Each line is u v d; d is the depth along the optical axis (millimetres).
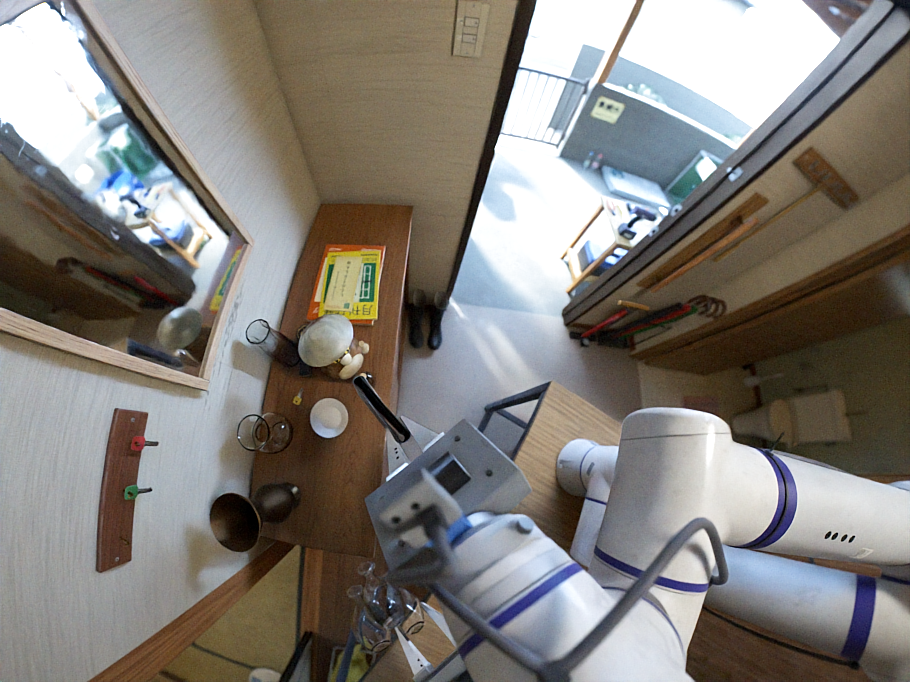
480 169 762
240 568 584
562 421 822
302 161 758
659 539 129
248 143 483
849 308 467
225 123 394
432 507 127
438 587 130
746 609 183
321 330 552
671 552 82
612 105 1730
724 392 1665
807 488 93
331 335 553
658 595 110
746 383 1658
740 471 120
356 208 945
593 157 2352
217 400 536
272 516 510
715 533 96
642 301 1340
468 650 102
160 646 273
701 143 1684
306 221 890
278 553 826
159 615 295
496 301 1880
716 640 410
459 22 363
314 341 549
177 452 411
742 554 239
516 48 395
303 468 682
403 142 706
